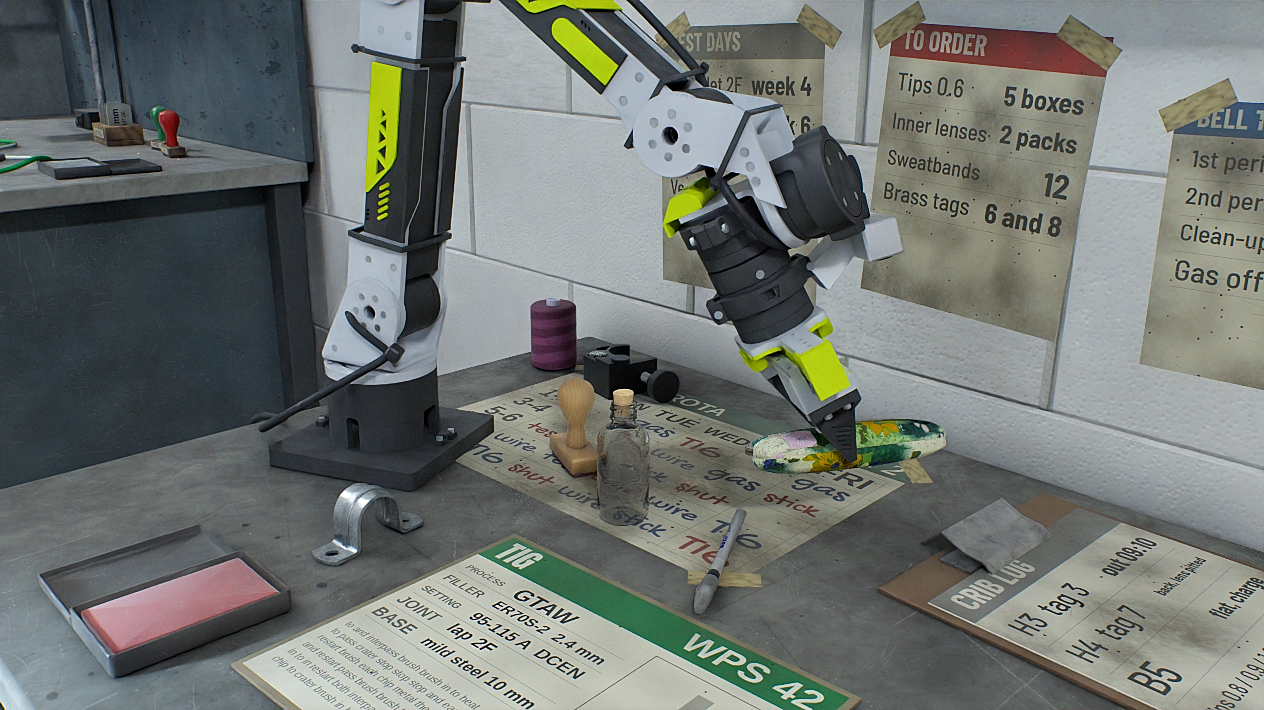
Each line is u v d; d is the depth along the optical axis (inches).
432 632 25.23
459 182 55.76
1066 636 25.22
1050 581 27.70
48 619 25.77
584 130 47.77
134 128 73.14
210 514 31.29
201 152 69.95
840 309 39.57
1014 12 32.46
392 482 33.01
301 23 63.36
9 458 59.40
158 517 31.07
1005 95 33.10
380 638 24.96
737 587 27.59
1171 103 29.78
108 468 34.38
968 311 35.60
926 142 35.42
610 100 27.65
